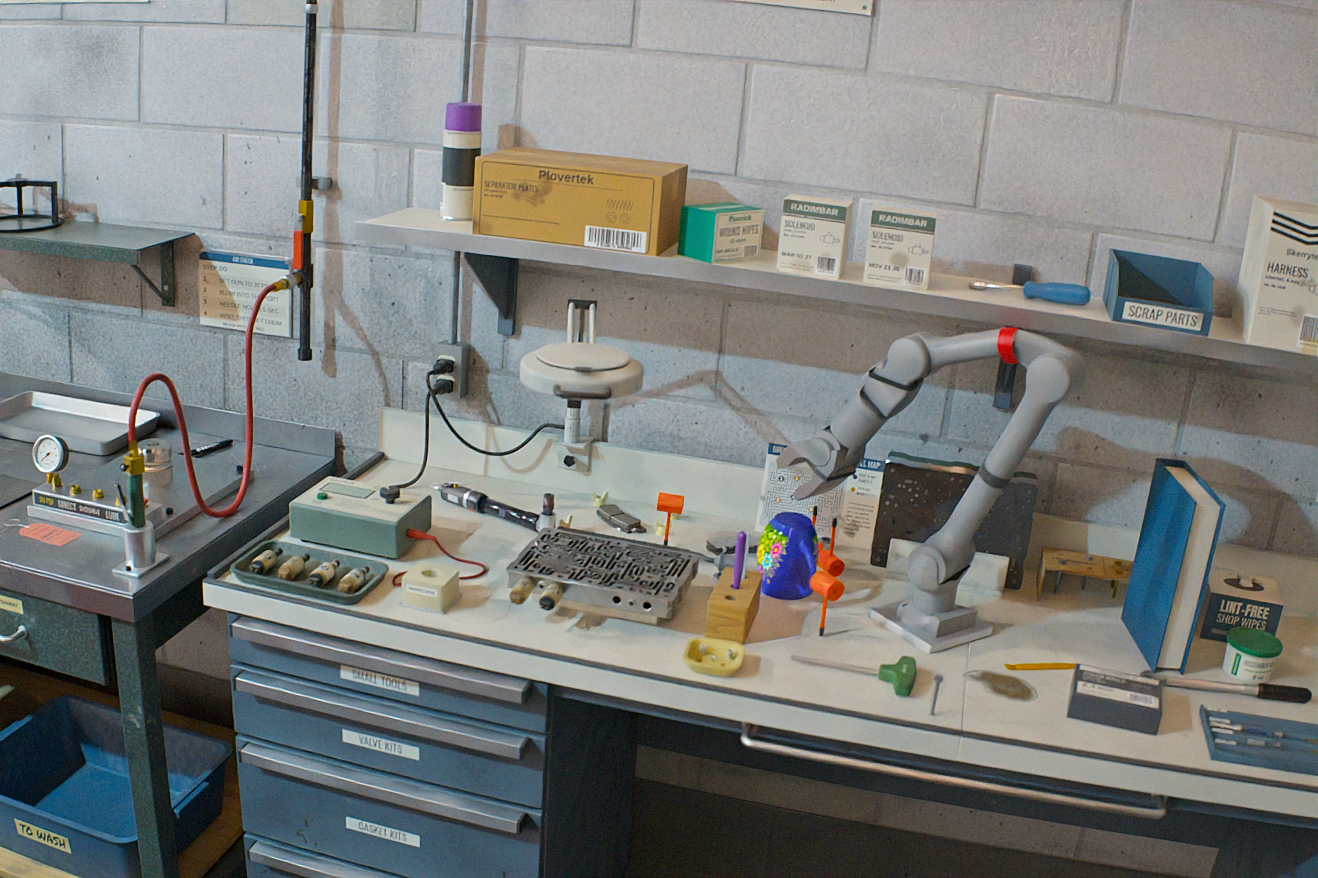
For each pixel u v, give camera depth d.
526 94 2.236
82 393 2.654
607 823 2.379
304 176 2.327
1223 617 1.999
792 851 2.576
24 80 2.482
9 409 2.604
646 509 2.369
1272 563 2.133
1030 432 1.809
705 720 1.813
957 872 2.500
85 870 2.246
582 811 2.161
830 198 2.163
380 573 1.972
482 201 2.063
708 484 2.352
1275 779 1.620
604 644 1.866
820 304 2.225
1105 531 2.193
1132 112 1.997
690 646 1.841
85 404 2.636
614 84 2.193
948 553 1.917
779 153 2.161
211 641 2.788
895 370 1.907
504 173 2.040
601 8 2.158
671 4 2.127
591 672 1.800
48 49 2.446
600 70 2.191
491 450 2.440
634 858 2.683
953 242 2.134
